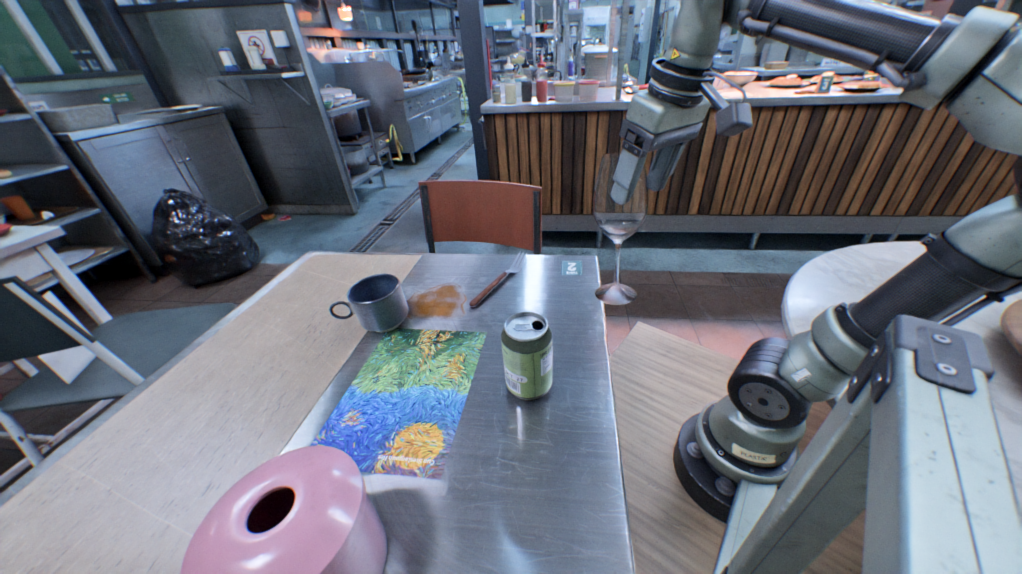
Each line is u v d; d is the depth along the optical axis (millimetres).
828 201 2045
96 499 404
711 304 1865
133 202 2090
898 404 146
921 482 119
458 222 1131
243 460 436
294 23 2378
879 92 1769
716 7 330
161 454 447
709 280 2050
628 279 2091
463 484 403
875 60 274
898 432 136
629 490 564
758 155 1961
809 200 2052
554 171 2109
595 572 331
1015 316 529
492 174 2157
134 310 2023
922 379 154
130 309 2033
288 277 794
